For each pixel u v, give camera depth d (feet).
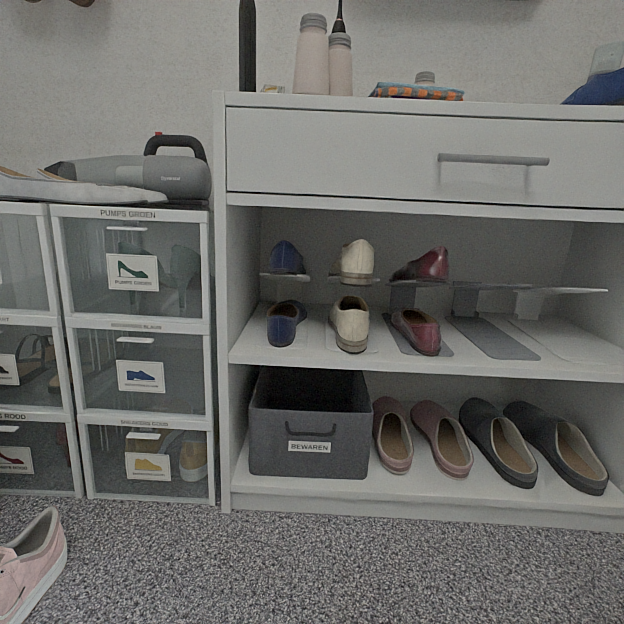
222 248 1.960
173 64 2.839
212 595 1.910
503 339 2.519
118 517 2.339
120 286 2.092
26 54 2.850
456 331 2.680
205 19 2.758
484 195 1.862
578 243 2.954
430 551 2.206
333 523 2.367
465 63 2.790
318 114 1.786
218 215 1.917
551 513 2.386
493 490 2.396
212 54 2.815
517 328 2.808
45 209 2.019
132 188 2.413
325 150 1.827
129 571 2.013
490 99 2.847
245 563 2.082
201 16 2.754
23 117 2.963
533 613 1.908
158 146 2.738
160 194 2.435
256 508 2.433
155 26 2.778
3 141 3.013
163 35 2.791
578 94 2.162
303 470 2.406
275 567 2.067
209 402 2.260
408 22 2.731
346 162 1.839
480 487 2.417
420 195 1.870
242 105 1.787
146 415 2.313
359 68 2.815
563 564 2.175
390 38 2.760
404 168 1.839
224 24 2.763
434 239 3.070
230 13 2.744
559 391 3.089
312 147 1.825
